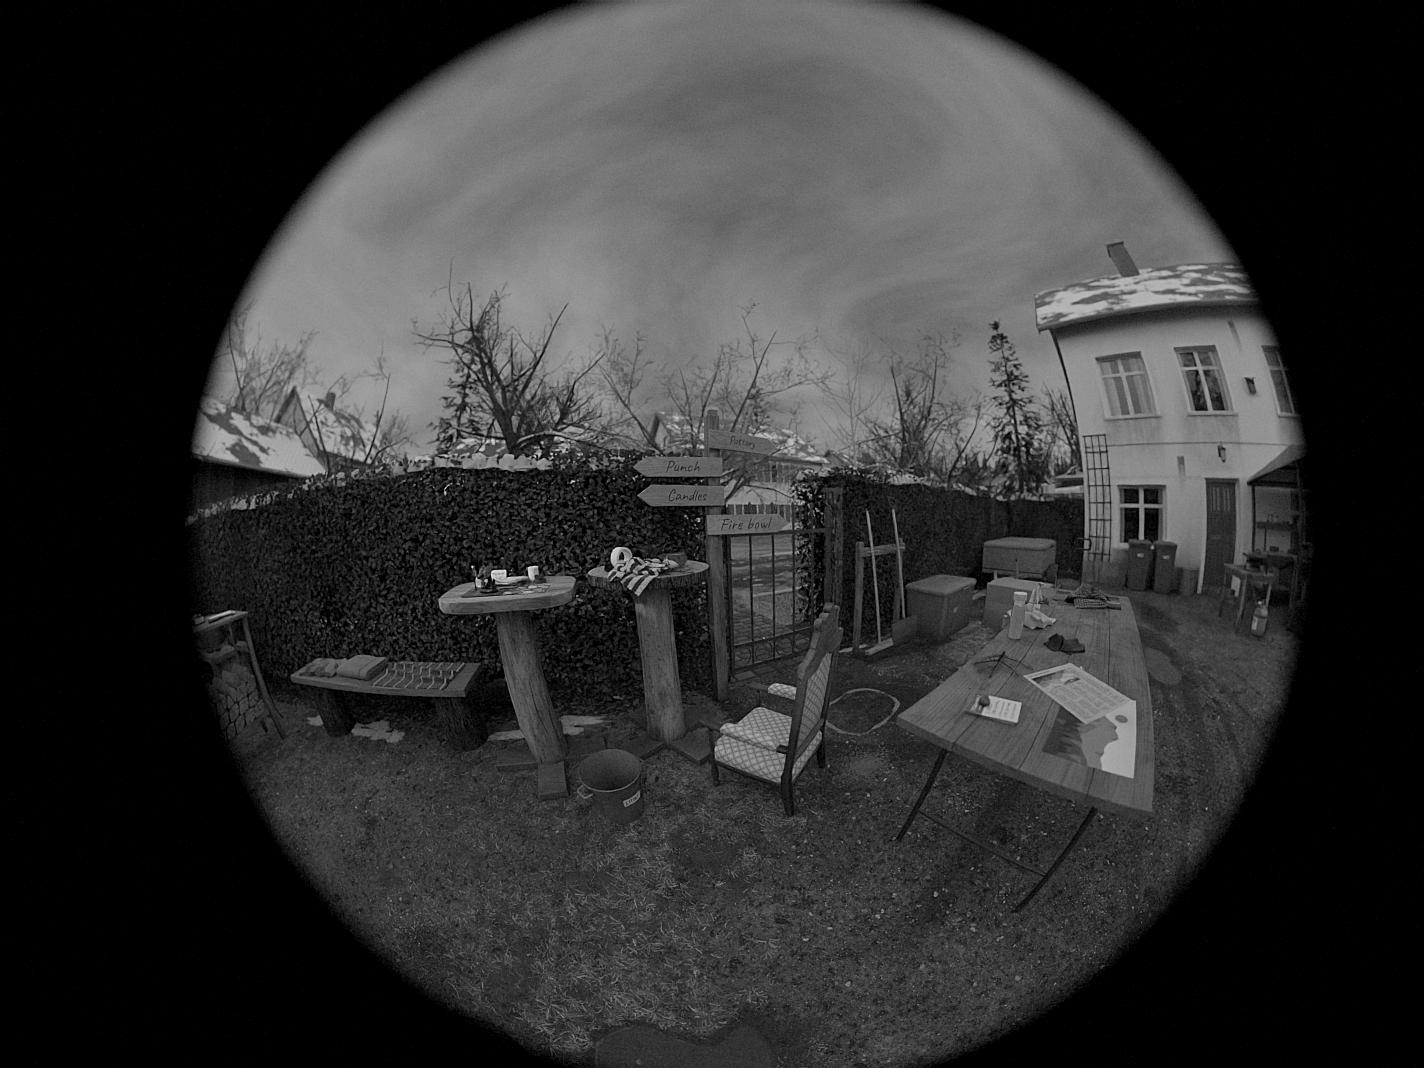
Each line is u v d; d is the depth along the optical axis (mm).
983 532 4823
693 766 1356
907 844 742
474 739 1124
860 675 2290
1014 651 877
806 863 747
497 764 1021
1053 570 3343
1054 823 509
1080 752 320
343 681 635
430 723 1146
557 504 1753
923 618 2868
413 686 920
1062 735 398
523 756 1148
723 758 1158
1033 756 385
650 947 357
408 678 961
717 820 995
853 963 284
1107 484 3339
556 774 1089
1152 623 1558
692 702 1999
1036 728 464
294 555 586
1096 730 348
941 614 2678
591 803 994
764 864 757
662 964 297
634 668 2017
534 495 1681
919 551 3579
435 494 1370
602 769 1085
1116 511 3204
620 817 904
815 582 3361
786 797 1011
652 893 589
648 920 467
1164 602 1827
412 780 656
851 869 686
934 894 470
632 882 623
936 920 358
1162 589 2106
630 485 1947
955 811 832
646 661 1498
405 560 1376
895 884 569
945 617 2667
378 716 922
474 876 380
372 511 1083
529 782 1019
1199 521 1487
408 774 674
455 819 598
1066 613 1086
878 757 1329
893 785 1103
